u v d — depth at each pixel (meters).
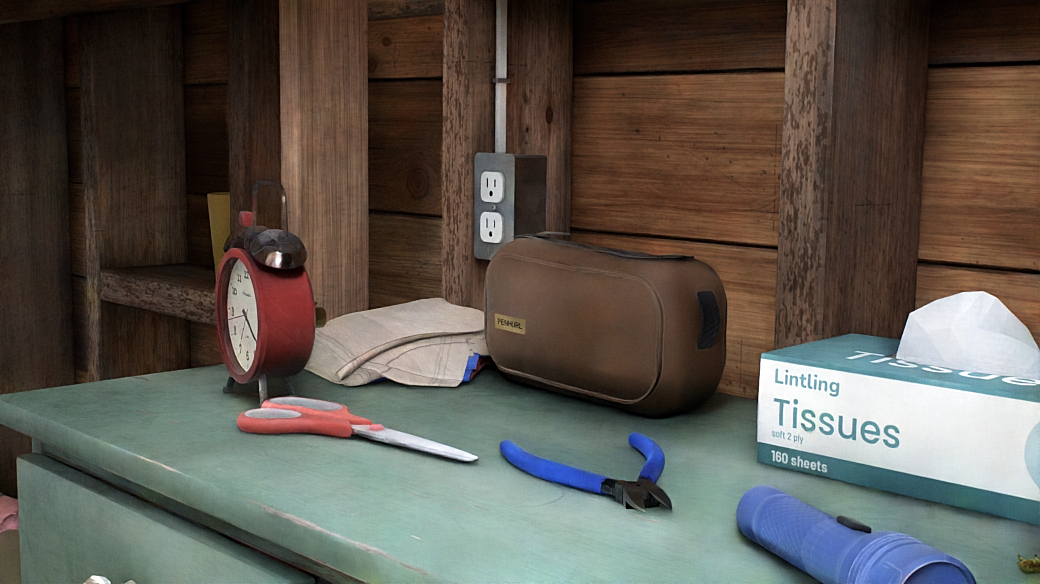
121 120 1.859
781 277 1.004
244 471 0.796
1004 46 1.013
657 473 0.775
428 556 0.644
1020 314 1.021
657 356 0.922
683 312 0.921
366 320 1.129
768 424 0.822
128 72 1.859
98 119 1.834
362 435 0.874
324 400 0.948
